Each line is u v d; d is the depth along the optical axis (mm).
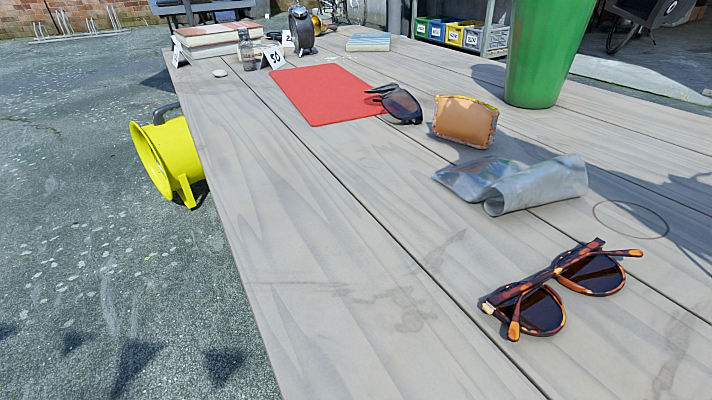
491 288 301
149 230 1593
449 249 343
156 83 3552
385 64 928
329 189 438
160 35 5931
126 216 1688
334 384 238
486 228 367
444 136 542
